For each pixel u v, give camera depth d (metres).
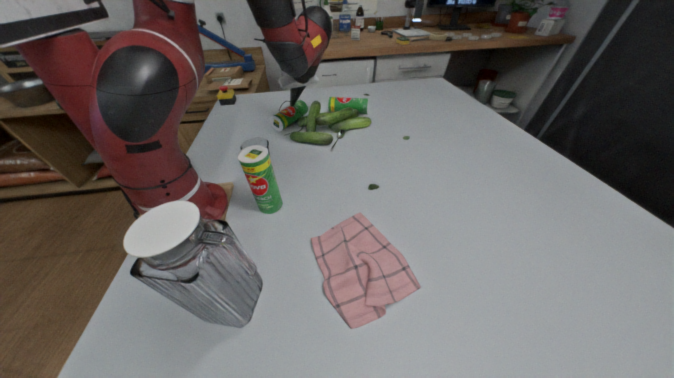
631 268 0.449
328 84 1.341
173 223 0.256
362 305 0.409
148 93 0.331
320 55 0.603
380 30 1.587
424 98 1.091
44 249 1.381
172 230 0.249
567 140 0.913
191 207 0.273
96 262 1.306
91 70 0.321
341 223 0.548
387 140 0.824
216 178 0.694
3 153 1.573
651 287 0.421
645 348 0.353
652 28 0.657
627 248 0.481
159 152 0.390
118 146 0.350
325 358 0.358
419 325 0.388
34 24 0.257
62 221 1.543
